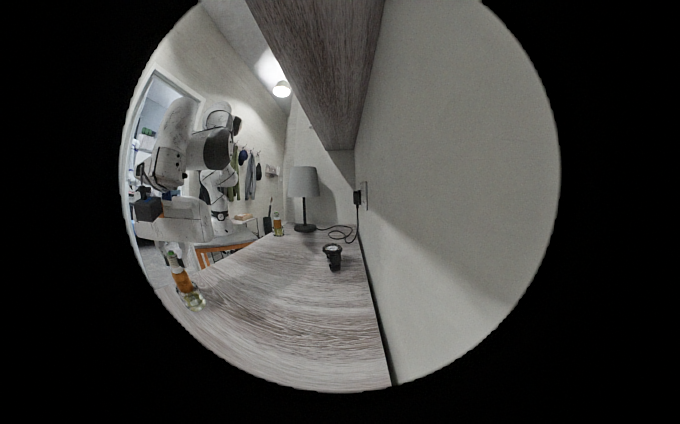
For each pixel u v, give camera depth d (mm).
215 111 275
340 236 559
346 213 787
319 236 559
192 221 106
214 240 404
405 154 126
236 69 1229
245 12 446
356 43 148
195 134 163
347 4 74
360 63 194
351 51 166
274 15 75
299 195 598
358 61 189
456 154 55
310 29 115
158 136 61
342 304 165
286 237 522
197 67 536
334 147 761
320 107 352
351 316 132
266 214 2389
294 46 144
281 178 3215
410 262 99
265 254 341
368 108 295
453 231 53
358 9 81
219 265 200
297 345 60
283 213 3188
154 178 52
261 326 79
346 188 803
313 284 228
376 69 183
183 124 108
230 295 120
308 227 638
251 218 1596
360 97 308
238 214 1500
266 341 51
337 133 555
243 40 905
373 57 177
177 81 348
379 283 192
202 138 171
